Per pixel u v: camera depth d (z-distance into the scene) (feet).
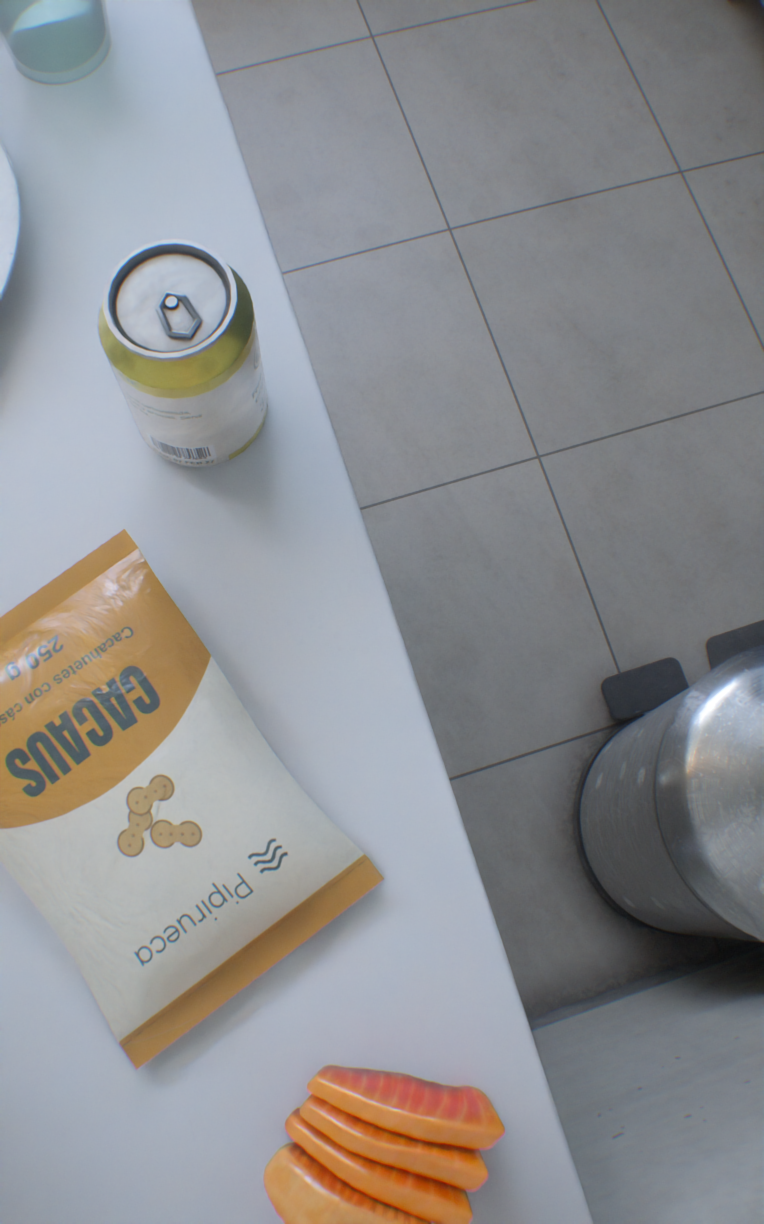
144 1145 1.541
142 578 1.697
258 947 1.592
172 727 1.611
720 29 5.022
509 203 4.743
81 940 1.555
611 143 4.836
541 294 4.626
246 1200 1.523
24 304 1.891
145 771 1.575
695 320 4.605
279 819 1.595
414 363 4.533
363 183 4.761
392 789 1.681
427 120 4.854
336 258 4.659
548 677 4.197
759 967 3.343
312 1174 1.454
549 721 4.153
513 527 4.352
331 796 1.677
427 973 1.610
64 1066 1.568
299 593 1.760
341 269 4.645
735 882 2.810
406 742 1.700
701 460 4.437
